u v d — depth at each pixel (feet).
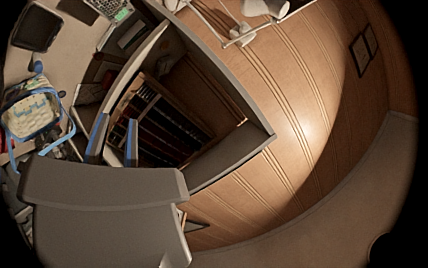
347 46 1.001
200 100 1.601
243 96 0.827
